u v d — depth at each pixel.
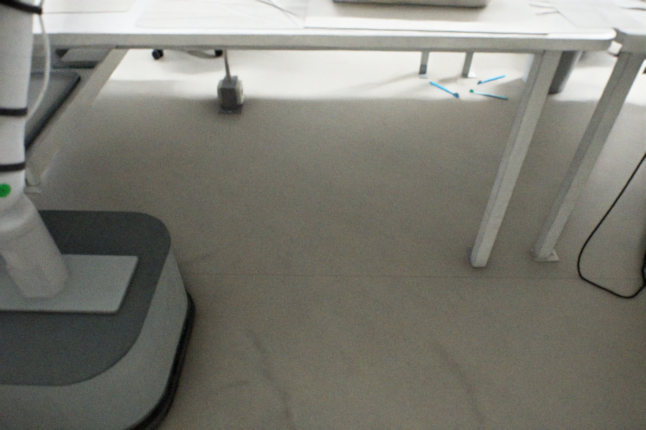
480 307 1.363
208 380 1.197
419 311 1.352
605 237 1.567
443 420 1.127
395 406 1.152
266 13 0.973
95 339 0.938
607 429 1.112
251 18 0.954
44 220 1.180
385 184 1.757
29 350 0.919
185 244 1.533
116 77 2.339
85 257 1.080
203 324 1.316
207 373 1.211
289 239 1.552
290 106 2.149
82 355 0.913
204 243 1.537
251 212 1.644
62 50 1.804
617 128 2.040
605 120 1.143
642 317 1.340
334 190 1.731
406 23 0.936
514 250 1.523
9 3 0.709
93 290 1.013
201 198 1.695
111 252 1.105
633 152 1.914
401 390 1.181
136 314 0.982
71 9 0.986
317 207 1.664
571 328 1.313
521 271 1.460
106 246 1.118
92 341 0.935
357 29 0.917
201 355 1.247
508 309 1.358
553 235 1.416
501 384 1.194
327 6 0.999
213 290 1.401
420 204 1.679
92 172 1.798
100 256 1.082
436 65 2.451
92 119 2.064
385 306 1.364
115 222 1.177
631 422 1.124
